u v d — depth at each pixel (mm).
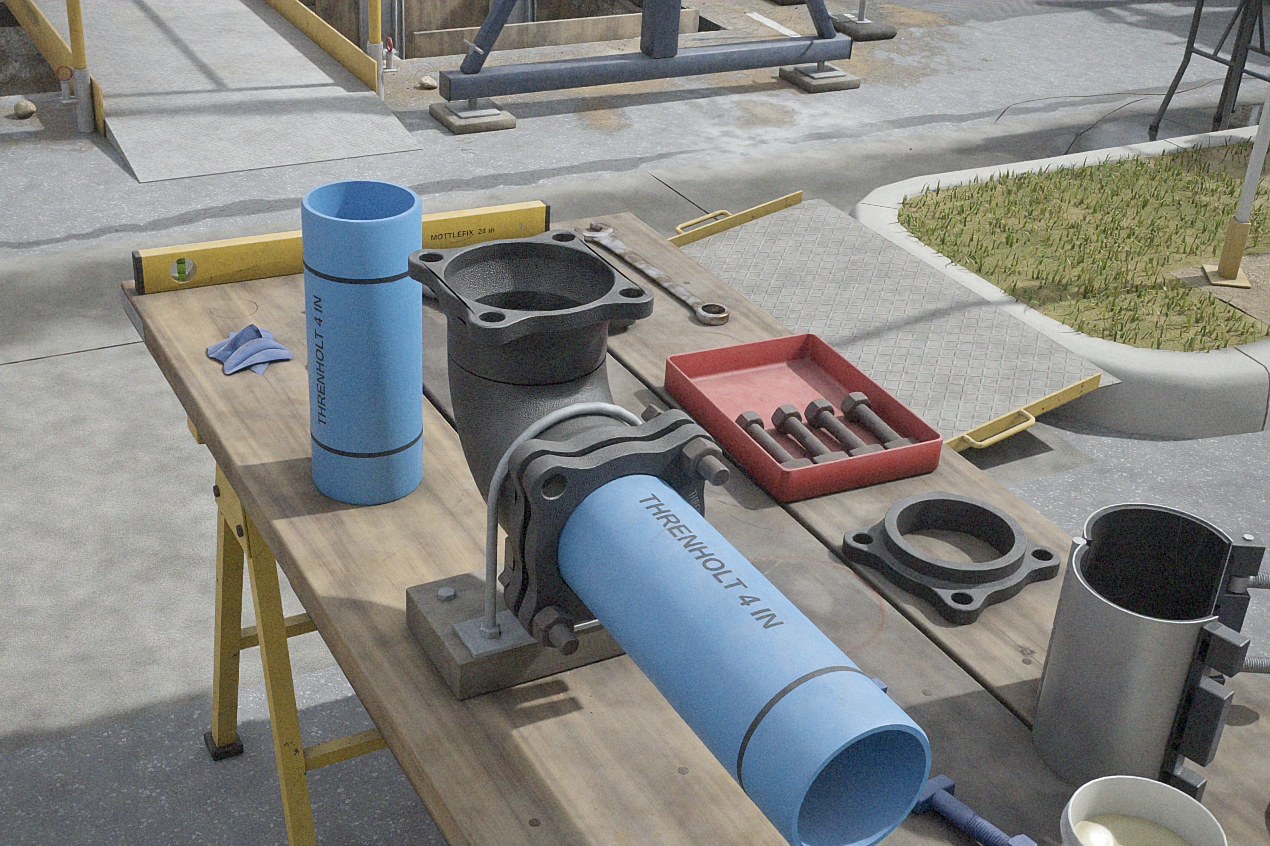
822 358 2074
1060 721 1408
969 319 3826
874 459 1823
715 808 1361
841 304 3948
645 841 1322
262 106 5149
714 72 5654
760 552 1709
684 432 1362
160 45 5645
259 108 5135
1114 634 1333
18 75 6218
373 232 1590
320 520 1712
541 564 1340
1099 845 1265
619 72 5463
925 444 1849
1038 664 1565
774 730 1103
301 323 2124
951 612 1612
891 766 1163
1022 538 1690
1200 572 1464
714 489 1817
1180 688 1346
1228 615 1464
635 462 1339
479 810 1342
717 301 2264
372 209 1697
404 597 1600
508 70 5273
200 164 4791
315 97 5249
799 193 4399
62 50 5297
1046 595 1671
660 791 1375
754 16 6712
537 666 1489
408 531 1704
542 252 1508
